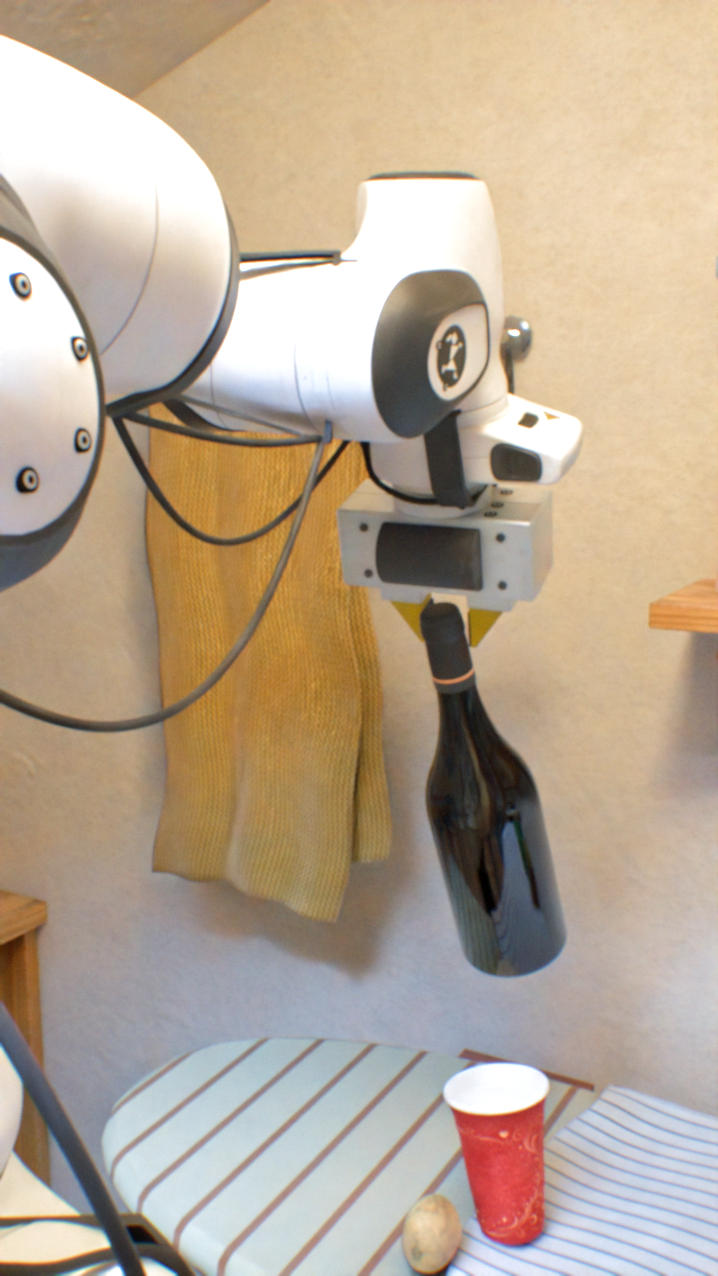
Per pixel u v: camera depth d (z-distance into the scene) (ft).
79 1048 5.046
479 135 3.562
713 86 3.221
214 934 4.575
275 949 4.439
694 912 3.617
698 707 3.511
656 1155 3.301
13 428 0.864
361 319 1.984
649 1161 3.275
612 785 3.682
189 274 1.389
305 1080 3.689
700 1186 3.168
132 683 4.577
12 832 5.038
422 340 1.999
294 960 4.403
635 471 3.492
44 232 1.186
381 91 3.693
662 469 3.452
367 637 3.726
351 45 3.718
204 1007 4.660
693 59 3.235
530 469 2.342
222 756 3.982
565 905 3.825
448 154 3.619
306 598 3.704
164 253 1.337
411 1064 3.776
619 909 3.736
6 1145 1.119
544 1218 3.045
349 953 4.275
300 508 2.008
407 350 1.992
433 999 4.130
